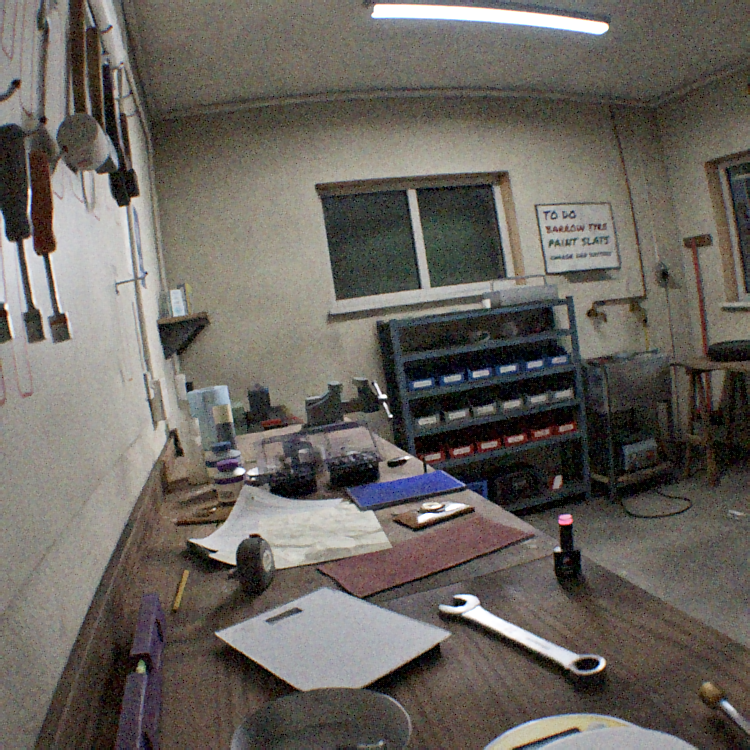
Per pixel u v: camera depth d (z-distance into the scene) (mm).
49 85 671
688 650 520
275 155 3265
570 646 587
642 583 2412
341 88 3225
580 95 3630
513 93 3517
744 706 406
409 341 3362
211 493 1473
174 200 3161
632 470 3594
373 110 3367
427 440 3590
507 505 3488
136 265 1725
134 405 1208
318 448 1522
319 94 3246
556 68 3145
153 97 2814
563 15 2349
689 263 3906
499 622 655
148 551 1086
